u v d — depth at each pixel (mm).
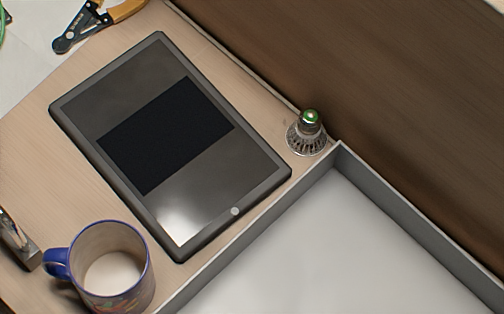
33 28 1100
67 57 1084
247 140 1033
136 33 1102
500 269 981
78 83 1071
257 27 1003
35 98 1061
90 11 1101
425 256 993
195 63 1088
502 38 687
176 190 1005
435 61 791
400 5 770
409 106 879
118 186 1006
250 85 1078
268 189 1012
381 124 948
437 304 971
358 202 1016
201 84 1061
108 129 1033
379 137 972
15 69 1075
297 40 954
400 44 813
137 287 879
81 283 950
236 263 982
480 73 754
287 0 910
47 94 1064
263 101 1070
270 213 962
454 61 769
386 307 968
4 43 1090
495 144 813
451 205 960
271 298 967
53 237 992
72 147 1037
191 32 1106
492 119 789
